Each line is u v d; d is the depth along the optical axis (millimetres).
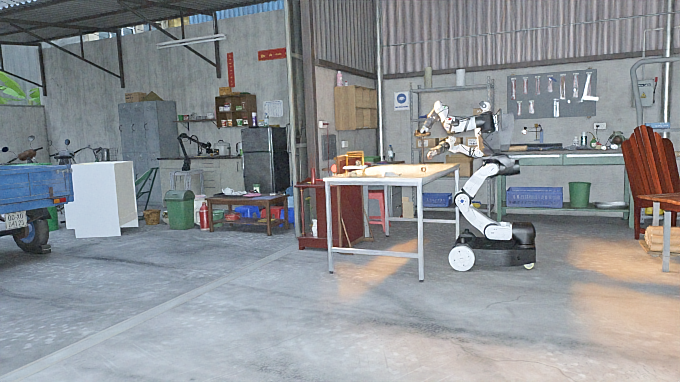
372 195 5453
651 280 3443
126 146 8445
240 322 2960
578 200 5469
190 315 3111
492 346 2503
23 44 9389
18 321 3123
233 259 4495
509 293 3289
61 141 9808
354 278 3763
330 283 3661
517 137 6173
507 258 3776
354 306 3157
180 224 6059
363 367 2333
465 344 2539
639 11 5482
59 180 4781
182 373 2344
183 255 4725
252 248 4907
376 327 2804
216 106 7788
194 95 8253
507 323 2789
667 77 5346
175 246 5137
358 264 4158
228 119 8013
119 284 3847
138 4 7021
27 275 4219
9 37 8962
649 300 3060
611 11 5606
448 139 4176
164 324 2976
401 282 3619
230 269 4158
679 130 5083
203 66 8101
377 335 2694
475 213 3984
